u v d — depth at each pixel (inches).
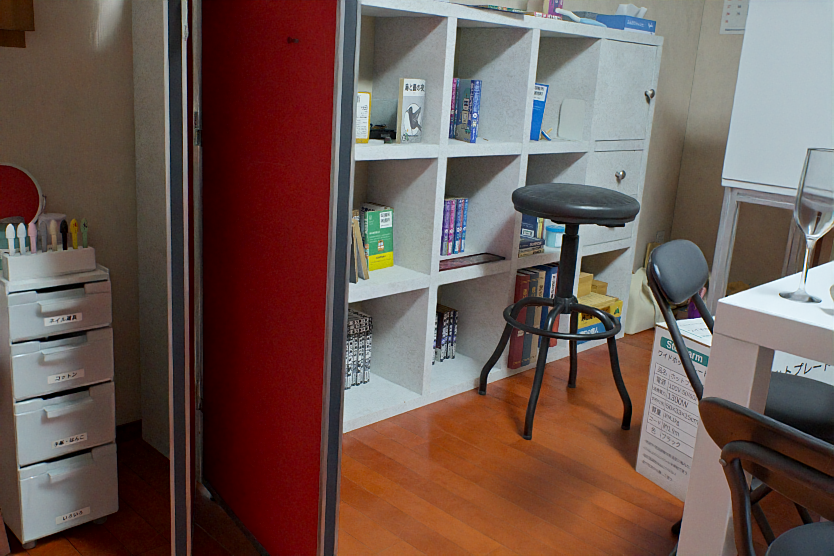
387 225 92.80
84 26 70.35
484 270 98.35
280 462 58.77
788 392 58.43
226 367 65.77
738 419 31.39
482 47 100.49
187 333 55.29
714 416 33.01
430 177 89.43
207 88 63.42
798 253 127.23
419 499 74.76
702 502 46.76
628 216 85.71
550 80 111.45
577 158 109.99
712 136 148.19
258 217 57.85
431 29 86.39
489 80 100.39
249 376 62.00
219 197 63.53
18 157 68.91
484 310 106.10
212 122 63.24
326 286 50.30
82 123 72.10
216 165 63.41
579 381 106.97
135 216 77.63
